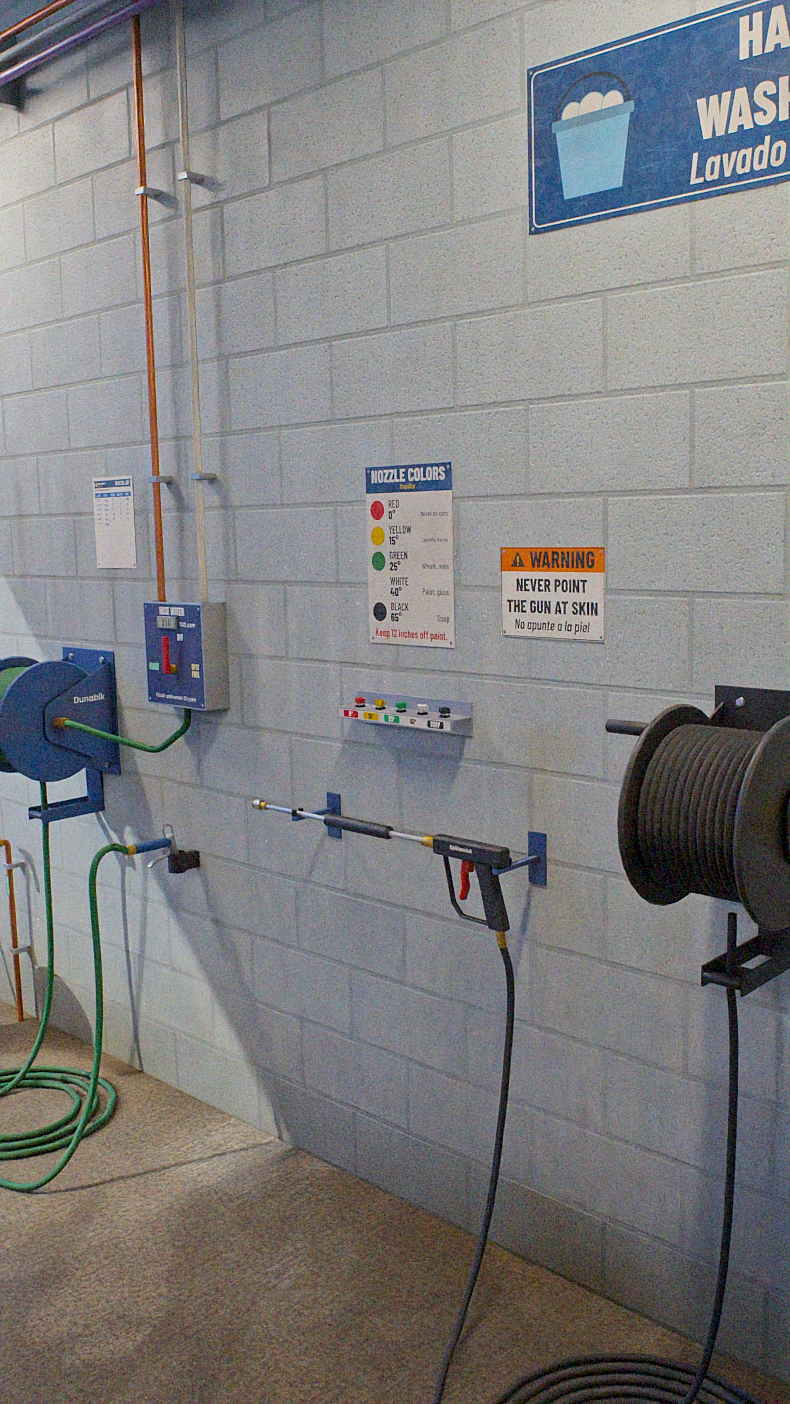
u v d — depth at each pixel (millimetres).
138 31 3369
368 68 2867
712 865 2092
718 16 2257
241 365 3304
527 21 2549
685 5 2302
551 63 2520
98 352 3755
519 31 2566
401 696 3034
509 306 2672
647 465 2485
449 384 2815
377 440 2992
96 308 3735
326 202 3014
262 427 3275
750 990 2237
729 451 2357
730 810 2051
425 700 2980
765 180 2237
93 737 3876
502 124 2625
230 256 3283
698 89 2304
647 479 2489
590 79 2461
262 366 3247
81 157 3699
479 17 2632
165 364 3532
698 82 2302
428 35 2733
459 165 2719
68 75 3697
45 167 3838
